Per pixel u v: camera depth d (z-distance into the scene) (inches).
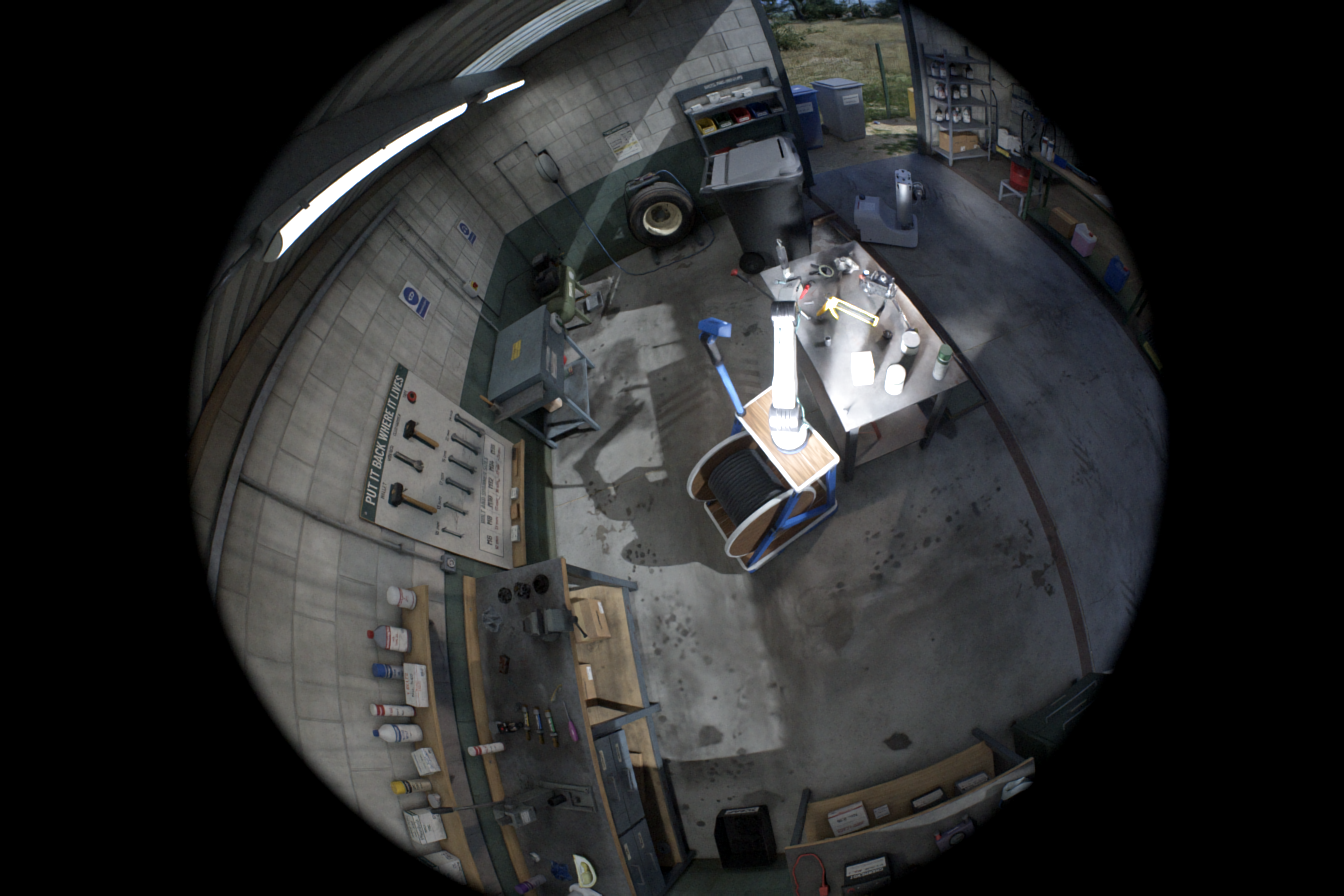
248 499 30.85
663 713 81.13
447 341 96.00
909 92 144.79
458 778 44.01
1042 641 51.19
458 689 58.14
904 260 114.39
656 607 95.66
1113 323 66.69
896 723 59.88
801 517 77.92
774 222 111.51
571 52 84.38
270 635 26.53
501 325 127.58
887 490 86.50
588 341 154.52
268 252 13.18
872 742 59.81
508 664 64.42
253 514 31.18
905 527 80.72
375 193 70.81
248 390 33.89
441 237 101.66
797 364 112.54
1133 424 54.55
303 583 36.90
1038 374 78.01
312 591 38.06
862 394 65.83
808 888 27.59
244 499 30.04
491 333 119.89
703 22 80.30
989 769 37.58
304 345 48.00
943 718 55.25
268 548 32.39
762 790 62.65
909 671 64.91
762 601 86.73
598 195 144.01
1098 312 71.30
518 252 157.26
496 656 66.41
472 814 40.21
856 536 84.92
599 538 111.32
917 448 87.50
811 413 103.89
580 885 32.25
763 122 123.15
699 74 101.54
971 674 57.36
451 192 111.14
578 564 109.99
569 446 132.03
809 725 67.89
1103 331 68.60
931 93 104.67
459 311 104.99
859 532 85.04
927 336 65.10
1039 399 75.51
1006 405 80.14
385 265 74.62
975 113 108.10
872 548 82.03
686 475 110.13
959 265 104.34
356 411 59.88
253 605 25.71
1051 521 62.38
